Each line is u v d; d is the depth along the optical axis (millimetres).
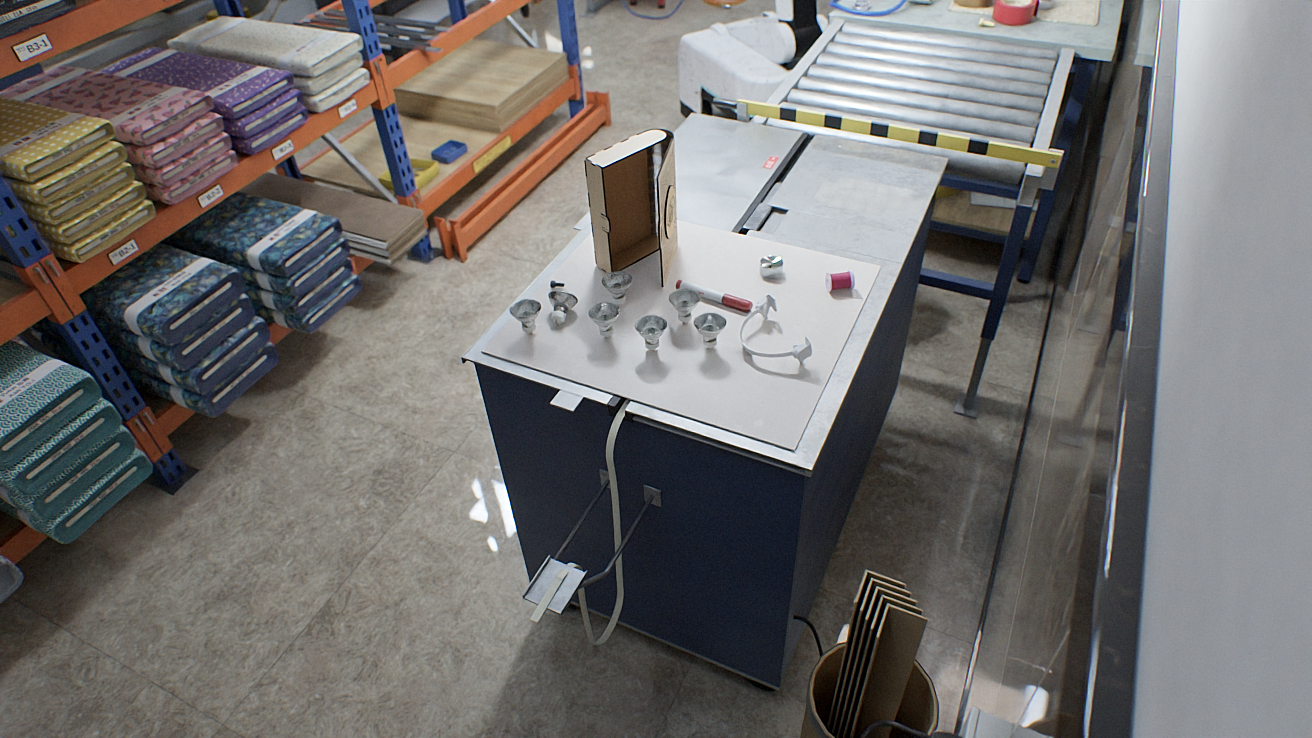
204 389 1997
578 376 1278
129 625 1860
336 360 2496
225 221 2261
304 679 1743
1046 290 2499
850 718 1166
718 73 3059
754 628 1463
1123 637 563
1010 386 2260
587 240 1548
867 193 1623
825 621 1777
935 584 1826
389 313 2650
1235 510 455
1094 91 3058
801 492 1176
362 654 1779
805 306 1372
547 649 1765
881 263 1453
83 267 1803
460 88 3161
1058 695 669
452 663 1753
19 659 1812
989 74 2018
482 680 1721
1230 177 687
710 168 1725
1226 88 806
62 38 1645
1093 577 618
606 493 1406
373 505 2079
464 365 2447
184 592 1918
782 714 1633
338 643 1801
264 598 1895
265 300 2239
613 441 1230
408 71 2548
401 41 2618
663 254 1398
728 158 1751
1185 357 666
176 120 1909
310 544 2000
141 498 2136
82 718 1704
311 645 1801
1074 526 832
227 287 1998
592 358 1307
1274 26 684
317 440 2255
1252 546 416
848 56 2148
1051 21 2208
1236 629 406
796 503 1197
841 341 1304
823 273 1435
